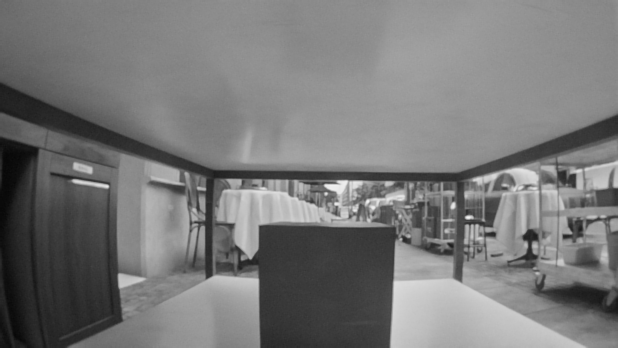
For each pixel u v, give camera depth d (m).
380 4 0.294
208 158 1.272
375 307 0.614
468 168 1.453
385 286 0.619
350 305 0.615
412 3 0.288
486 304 1.079
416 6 0.293
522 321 0.835
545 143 0.843
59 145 0.744
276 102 0.603
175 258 2.875
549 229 2.683
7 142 0.537
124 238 2.324
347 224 0.751
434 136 0.848
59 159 0.747
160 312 0.919
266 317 0.613
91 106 0.566
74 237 0.815
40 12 0.228
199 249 3.530
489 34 0.328
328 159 1.266
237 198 3.001
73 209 0.821
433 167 1.440
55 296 0.679
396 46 0.380
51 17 0.244
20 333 0.577
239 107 0.629
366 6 0.299
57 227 0.734
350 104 0.611
